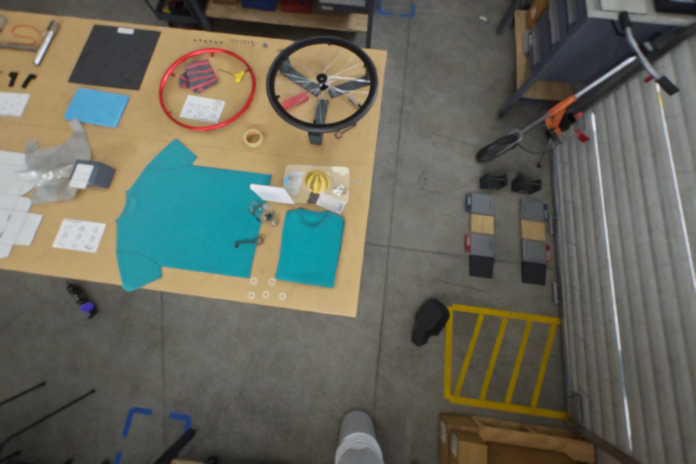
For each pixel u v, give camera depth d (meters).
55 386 1.661
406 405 1.636
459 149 2.070
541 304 1.783
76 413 1.624
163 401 1.640
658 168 1.309
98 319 1.759
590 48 1.512
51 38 1.251
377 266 1.846
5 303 1.784
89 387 1.659
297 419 1.617
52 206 1.053
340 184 1.072
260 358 1.701
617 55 1.532
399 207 1.952
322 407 1.633
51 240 1.019
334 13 2.115
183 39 1.259
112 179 1.082
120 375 1.676
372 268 1.842
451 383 1.666
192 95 1.182
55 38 1.260
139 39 1.251
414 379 1.671
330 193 1.062
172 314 1.767
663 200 1.271
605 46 1.489
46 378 1.672
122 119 1.151
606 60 1.572
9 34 1.266
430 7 2.428
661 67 1.360
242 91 1.187
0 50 1.243
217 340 1.727
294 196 1.059
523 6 2.196
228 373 1.679
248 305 1.781
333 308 0.958
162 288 0.975
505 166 2.034
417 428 1.605
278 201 1.045
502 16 2.402
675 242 1.202
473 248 1.851
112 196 1.063
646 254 1.315
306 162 1.101
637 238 1.365
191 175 1.081
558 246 1.855
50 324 1.751
